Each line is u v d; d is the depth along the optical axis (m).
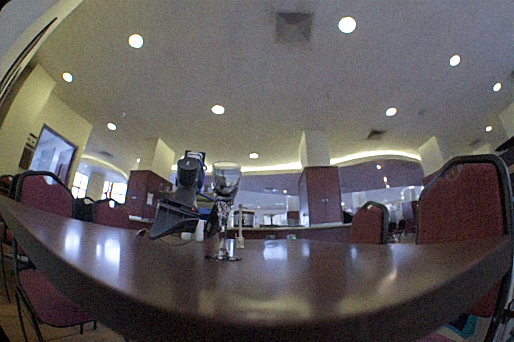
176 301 0.057
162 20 1.326
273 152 4.529
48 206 0.419
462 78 1.595
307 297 0.071
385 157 4.371
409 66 1.792
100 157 4.505
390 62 1.822
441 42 1.238
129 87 2.162
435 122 2.876
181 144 4.037
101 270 0.064
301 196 3.647
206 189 3.504
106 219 0.847
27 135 1.036
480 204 0.222
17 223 0.056
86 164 4.384
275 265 0.167
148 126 3.230
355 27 1.462
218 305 0.060
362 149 4.311
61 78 1.456
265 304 0.064
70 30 0.877
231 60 2.007
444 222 0.343
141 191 3.094
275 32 1.638
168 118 3.056
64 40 0.940
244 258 0.219
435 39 1.243
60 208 0.496
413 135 3.490
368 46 1.674
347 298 0.062
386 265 0.107
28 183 0.313
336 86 2.403
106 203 0.891
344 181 6.299
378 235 0.727
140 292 0.056
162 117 3.007
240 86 2.455
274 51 1.897
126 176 6.405
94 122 2.789
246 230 2.903
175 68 2.018
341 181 6.290
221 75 2.235
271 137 3.845
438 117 2.697
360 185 6.913
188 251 0.248
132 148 4.085
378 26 1.381
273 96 2.670
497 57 0.824
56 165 2.335
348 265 0.135
